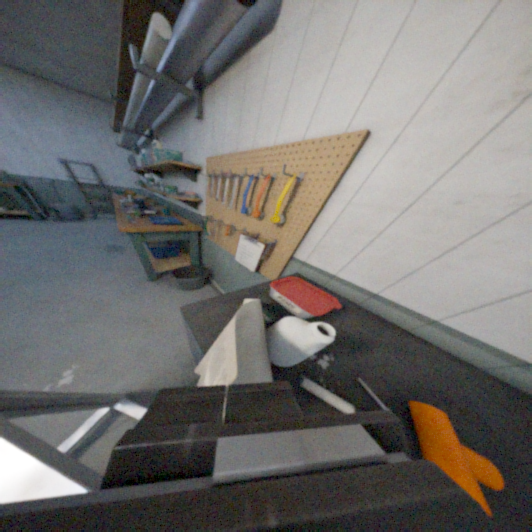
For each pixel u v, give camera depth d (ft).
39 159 8.147
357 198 1.307
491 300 0.945
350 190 1.328
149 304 4.053
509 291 0.886
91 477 0.546
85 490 0.485
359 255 1.440
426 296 1.170
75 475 0.517
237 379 0.703
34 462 0.518
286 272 2.293
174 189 3.987
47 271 4.729
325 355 0.990
